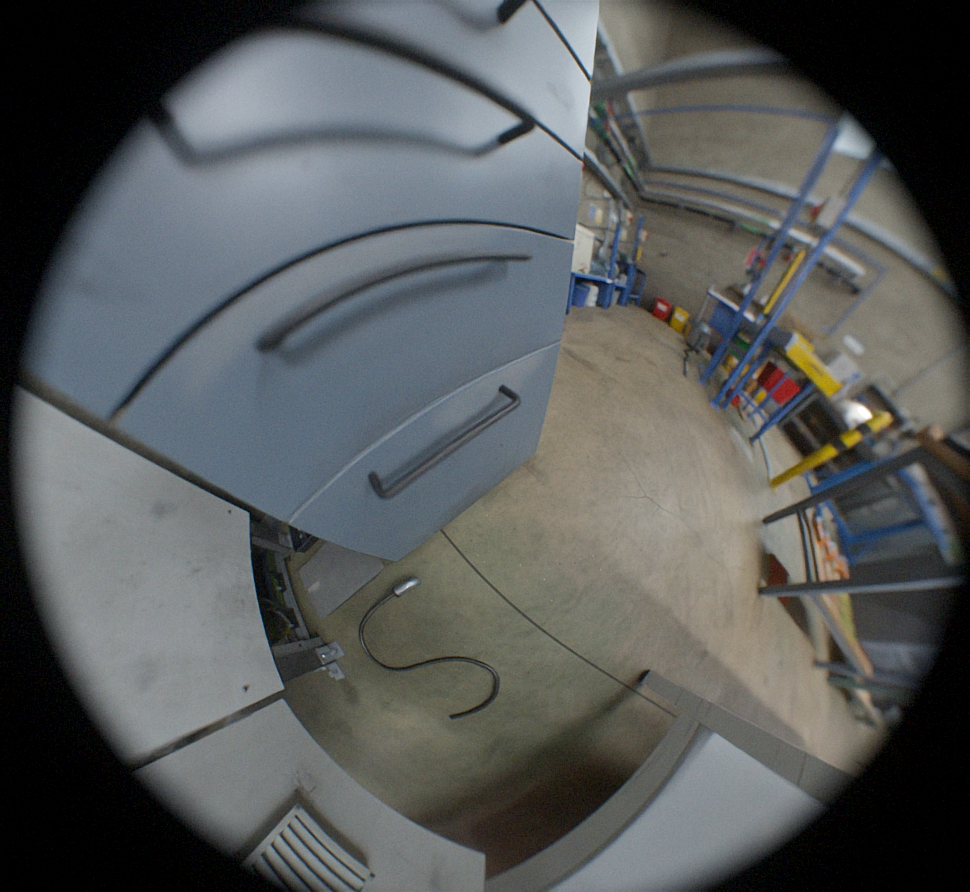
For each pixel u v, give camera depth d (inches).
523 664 10.78
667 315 85.40
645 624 11.28
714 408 32.41
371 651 10.03
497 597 15.37
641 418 27.73
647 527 18.12
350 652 9.20
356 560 15.70
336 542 7.35
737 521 15.09
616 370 35.26
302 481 4.49
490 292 5.47
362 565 15.50
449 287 4.46
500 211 2.86
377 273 2.09
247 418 2.05
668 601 12.14
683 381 37.48
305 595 11.81
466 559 17.53
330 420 4.51
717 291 40.21
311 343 2.75
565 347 38.99
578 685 8.35
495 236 3.64
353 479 6.50
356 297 2.89
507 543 18.47
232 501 8.54
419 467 7.17
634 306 94.91
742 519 14.94
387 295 3.45
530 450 18.80
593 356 37.67
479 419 10.25
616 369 35.49
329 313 2.64
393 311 3.94
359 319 3.39
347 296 2.03
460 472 12.33
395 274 2.35
